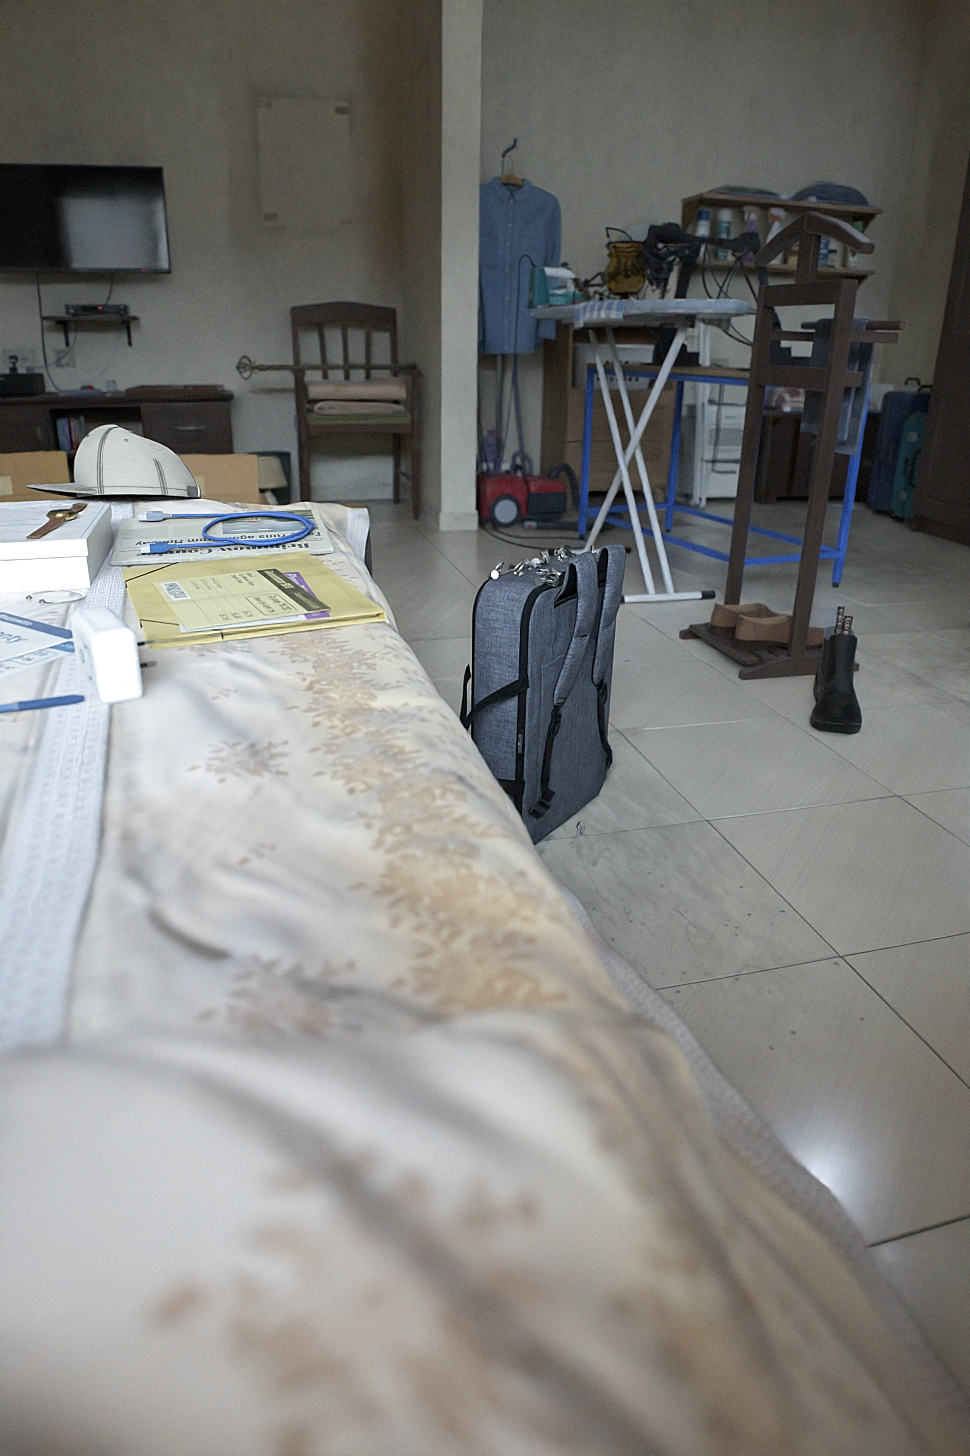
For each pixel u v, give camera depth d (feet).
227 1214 0.522
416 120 12.537
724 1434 0.526
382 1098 0.669
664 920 4.362
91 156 12.712
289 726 2.327
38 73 12.156
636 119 14.362
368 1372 0.452
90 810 1.892
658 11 13.817
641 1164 0.762
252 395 14.523
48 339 13.471
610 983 1.534
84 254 12.581
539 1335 0.511
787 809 5.429
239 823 1.836
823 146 15.249
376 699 2.505
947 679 7.619
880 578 10.954
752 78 14.543
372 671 2.708
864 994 3.866
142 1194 0.523
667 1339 0.576
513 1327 0.507
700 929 4.297
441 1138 0.643
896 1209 2.871
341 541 4.418
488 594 4.442
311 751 2.188
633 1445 0.461
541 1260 0.573
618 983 2.002
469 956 1.441
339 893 1.615
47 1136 0.555
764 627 7.690
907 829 5.213
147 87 12.560
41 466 9.412
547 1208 0.623
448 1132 0.653
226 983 1.348
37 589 3.534
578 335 15.373
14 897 1.590
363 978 1.397
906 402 14.125
